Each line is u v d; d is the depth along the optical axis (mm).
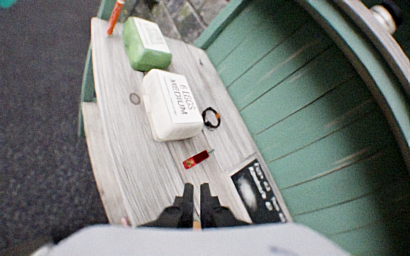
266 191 462
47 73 841
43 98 766
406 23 234
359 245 337
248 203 380
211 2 726
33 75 756
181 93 327
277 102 520
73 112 890
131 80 338
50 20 987
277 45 501
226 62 641
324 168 430
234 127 539
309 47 432
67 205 629
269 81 532
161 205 246
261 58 543
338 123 399
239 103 618
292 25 456
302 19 432
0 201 378
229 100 618
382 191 311
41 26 902
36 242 294
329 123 416
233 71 623
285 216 461
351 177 375
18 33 725
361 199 351
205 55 692
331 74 400
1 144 484
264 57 534
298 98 473
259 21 529
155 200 244
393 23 186
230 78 635
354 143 370
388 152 305
